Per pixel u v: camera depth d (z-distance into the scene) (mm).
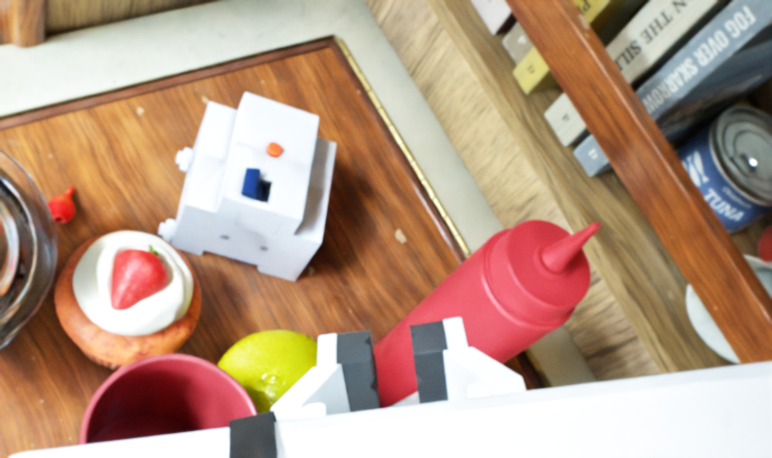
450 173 600
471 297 388
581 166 569
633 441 165
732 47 453
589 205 558
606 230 555
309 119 485
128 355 422
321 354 223
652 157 456
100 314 408
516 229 375
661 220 466
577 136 561
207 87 556
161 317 416
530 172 556
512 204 581
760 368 177
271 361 422
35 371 451
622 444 164
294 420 189
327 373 215
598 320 554
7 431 435
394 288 548
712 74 475
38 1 489
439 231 578
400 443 175
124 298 410
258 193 459
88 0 522
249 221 467
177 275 427
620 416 171
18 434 436
